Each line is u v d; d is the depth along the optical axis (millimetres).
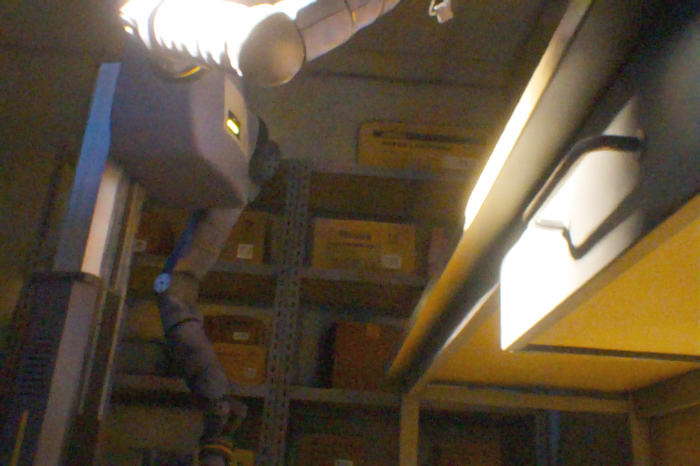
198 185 1222
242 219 2566
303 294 2708
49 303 1091
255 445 2607
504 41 2942
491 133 2703
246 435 2618
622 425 1705
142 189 1268
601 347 675
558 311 544
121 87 1149
